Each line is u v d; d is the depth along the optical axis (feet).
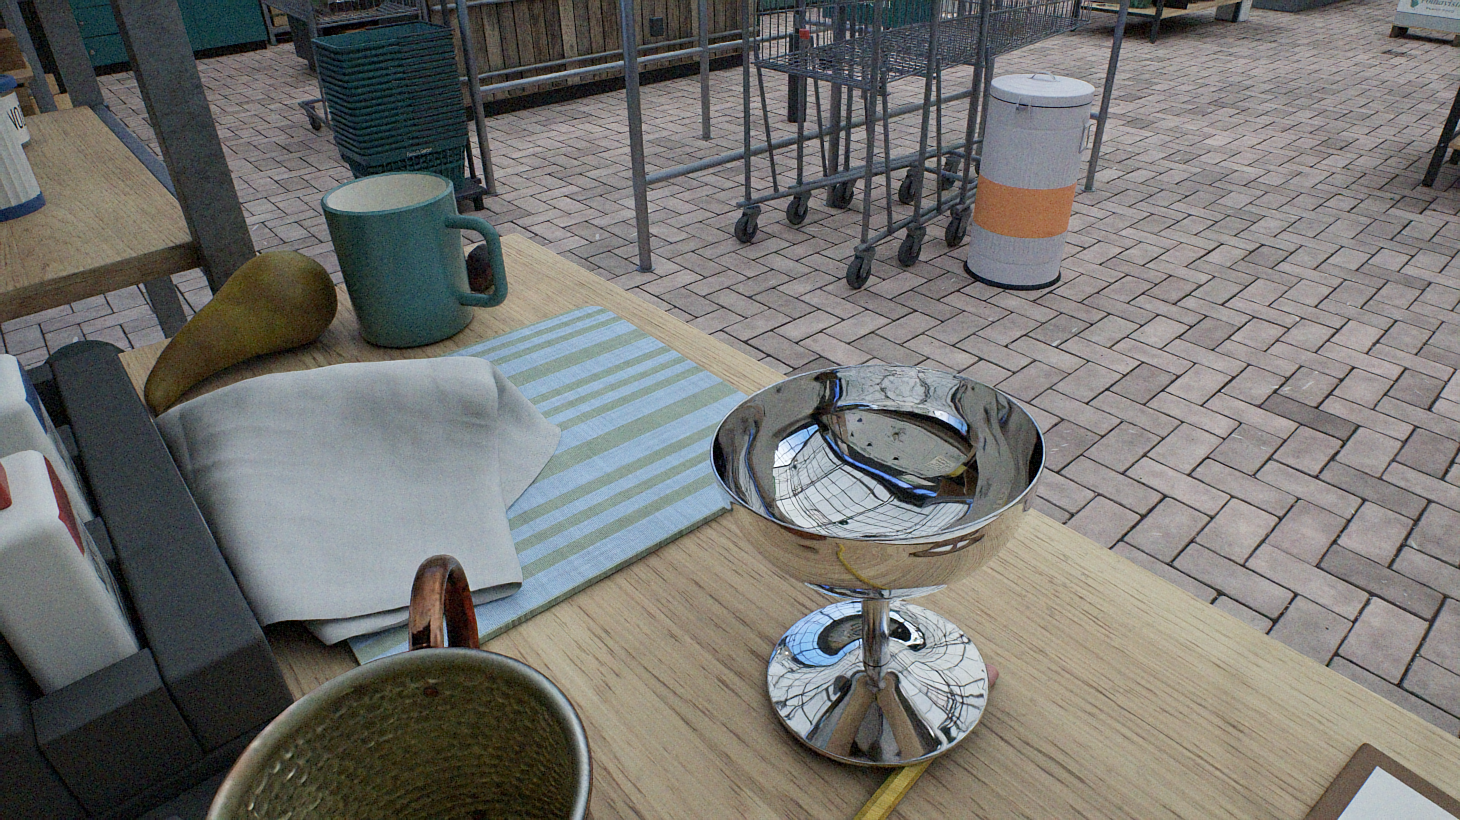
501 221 10.917
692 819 0.903
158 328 8.572
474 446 1.304
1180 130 14.156
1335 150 13.213
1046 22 10.550
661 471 1.398
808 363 7.756
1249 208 10.991
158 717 0.867
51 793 0.818
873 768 0.951
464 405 1.285
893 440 1.030
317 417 1.217
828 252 9.881
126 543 1.039
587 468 1.408
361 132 9.885
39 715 0.821
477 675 0.710
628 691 1.046
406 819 0.811
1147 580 1.188
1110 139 13.704
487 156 11.502
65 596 0.830
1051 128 8.048
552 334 1.805
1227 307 8.592
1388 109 15.485
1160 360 7.692
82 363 1.431
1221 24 23.541
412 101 10.113
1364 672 4.699
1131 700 1.019
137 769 0.873
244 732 0.946
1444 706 4.482
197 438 1.242
